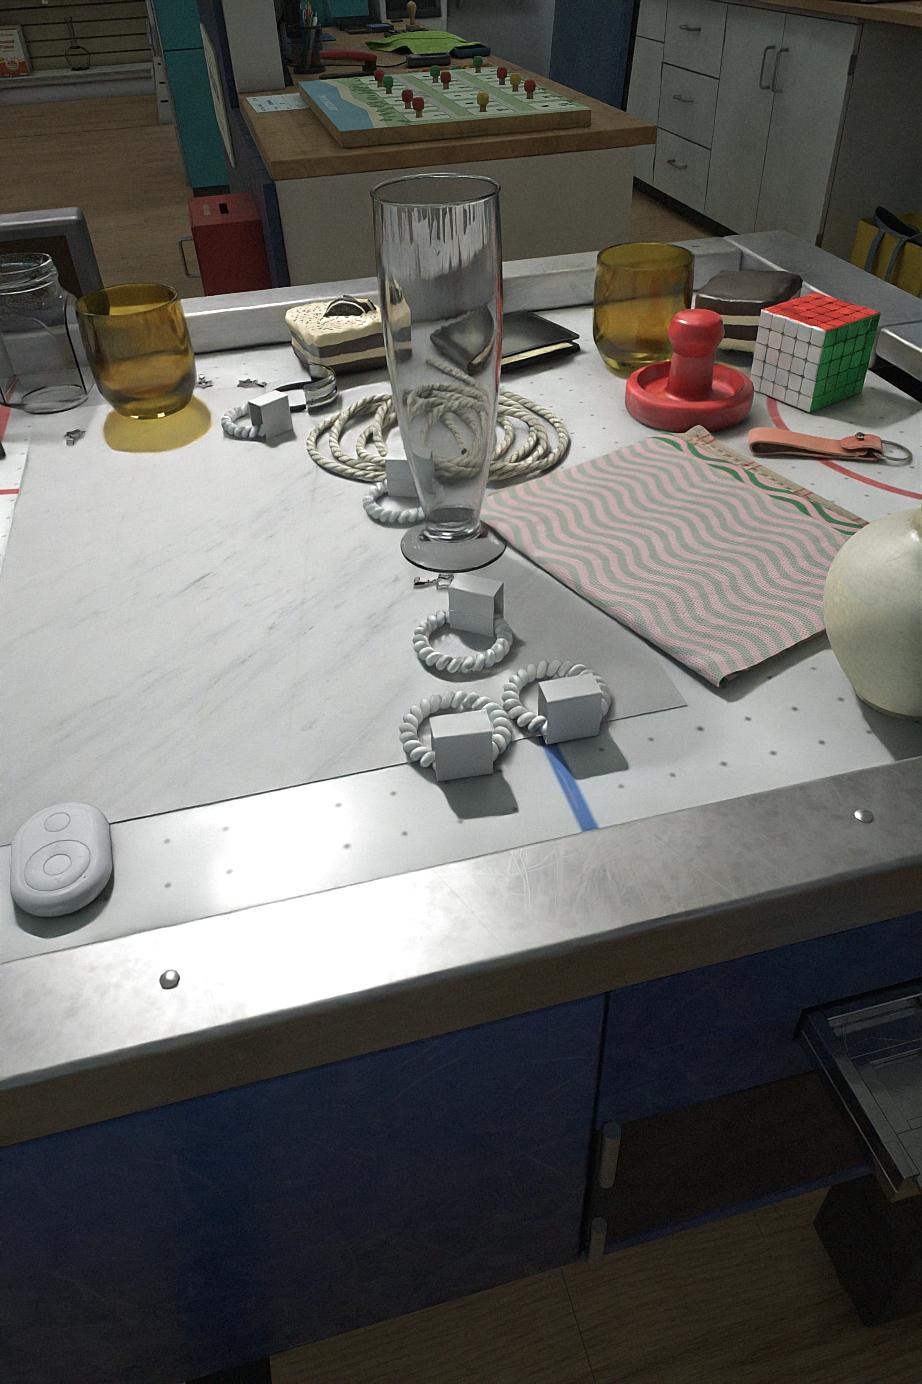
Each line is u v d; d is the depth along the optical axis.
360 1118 0.358
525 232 1.773
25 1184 0.328
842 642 0.432
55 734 0.466
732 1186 0.504
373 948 0.324
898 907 0.361
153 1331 0.432
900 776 0.377
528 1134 0.403
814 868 0.344
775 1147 0.484
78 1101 0.305
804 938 0.358
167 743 0.458
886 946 0.379
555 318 0.893
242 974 0.318
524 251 1.794
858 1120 0.370
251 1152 0.353
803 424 0.701
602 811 0.415
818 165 2.950
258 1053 0.314
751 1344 0.911
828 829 0.357
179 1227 0.376
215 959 0.323
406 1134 0.375
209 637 0.523
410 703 0.474
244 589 0.559
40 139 5.862
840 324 0.683
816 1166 0.517
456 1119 0.378
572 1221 0.477
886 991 0.403
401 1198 0.410
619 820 0.411
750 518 0.587
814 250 0.910
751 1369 0.895
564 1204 0.461
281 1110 0.340
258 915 0.337
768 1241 0.979
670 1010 0.367
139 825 0.419
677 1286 0.950
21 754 0.456
